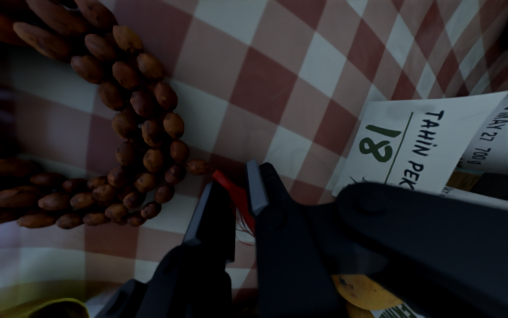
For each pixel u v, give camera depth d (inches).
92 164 2.28
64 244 2.50
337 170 3.92
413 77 3.78
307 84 2.94
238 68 2.50
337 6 2.58
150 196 2.75
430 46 3.63
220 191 2.61
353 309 6.55
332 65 2.96
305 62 2.79
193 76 2.35
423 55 3.65
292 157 3.37
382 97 3.63
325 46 2.79
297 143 3.30
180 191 2.89
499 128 3.63
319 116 3.25
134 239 2.91
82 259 2.70
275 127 3.04
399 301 2.59
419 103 2.50
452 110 2.06
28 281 2.53
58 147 2.04
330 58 2.90
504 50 4.75
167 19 1.98
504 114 3.64
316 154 3.54
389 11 2.92
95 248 2.72
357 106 3.47
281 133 3.12
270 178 2.02
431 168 2.24
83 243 2.61
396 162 2.80
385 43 3.16
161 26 1.99
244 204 2.61
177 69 2.25
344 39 2.85
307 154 3.47
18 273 2.44
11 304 2.59
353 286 3.01
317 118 3.25
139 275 3.23
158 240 3.08
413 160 2.52
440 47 3.76
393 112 2.95
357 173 3.56
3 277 2.40
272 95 2.82
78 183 2.08
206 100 2.53
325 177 3.86
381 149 3.11
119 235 2.79
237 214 3.44
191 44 2.19
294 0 2.36
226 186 2.42
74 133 2.06
